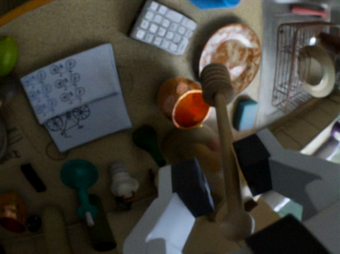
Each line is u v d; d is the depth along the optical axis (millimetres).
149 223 54
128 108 442
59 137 376
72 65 322
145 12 331
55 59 313
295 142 741
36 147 362
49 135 370
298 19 582
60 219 426
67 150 399
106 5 316
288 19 558
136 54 393
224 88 121
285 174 57
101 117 406
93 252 445
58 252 324
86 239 480
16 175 354
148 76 430
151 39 362
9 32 236
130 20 353
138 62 404
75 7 288
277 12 522
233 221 61
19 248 389
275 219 498
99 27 330
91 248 455
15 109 304
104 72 362
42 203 426
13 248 379
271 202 683
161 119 500
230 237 59
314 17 624
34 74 289
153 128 488
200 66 459
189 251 455
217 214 357
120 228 522
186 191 64
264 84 628
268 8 491
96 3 304
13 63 239
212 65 136
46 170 398
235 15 457
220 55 485
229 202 70
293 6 527
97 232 393
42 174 395
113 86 382
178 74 464
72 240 470
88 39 330
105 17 326
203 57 452
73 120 380
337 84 862
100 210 462
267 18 507
